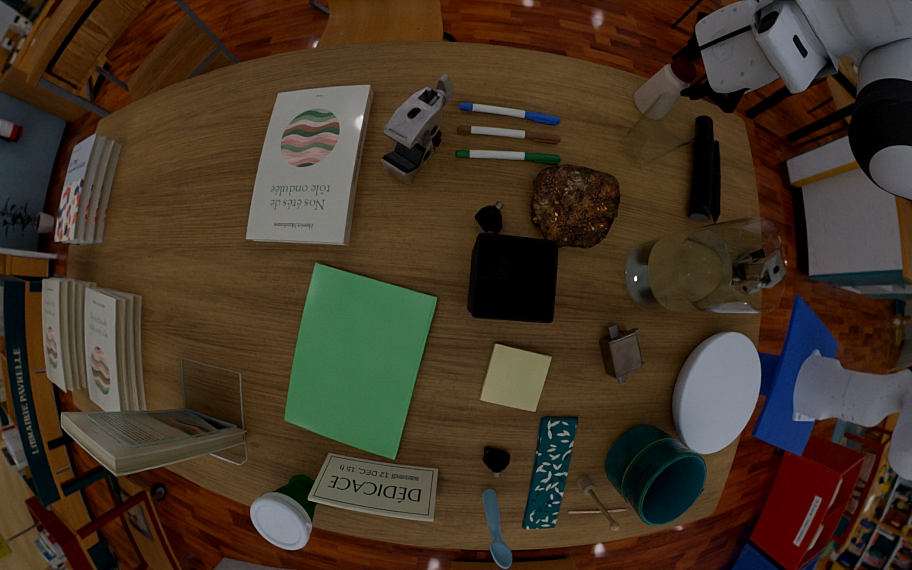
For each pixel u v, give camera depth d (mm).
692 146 376
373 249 375
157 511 1109
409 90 377
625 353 343
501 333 373
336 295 364
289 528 283
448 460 371
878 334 1114
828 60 86
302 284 374
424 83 377
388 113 377
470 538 370
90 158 302
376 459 371
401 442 372
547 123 371
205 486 370
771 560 749
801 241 1085
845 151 622
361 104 357
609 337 365
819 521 562
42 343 982
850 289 1013
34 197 946
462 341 373
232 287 374
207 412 372
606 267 374
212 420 363
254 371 373
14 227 773
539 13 1140
